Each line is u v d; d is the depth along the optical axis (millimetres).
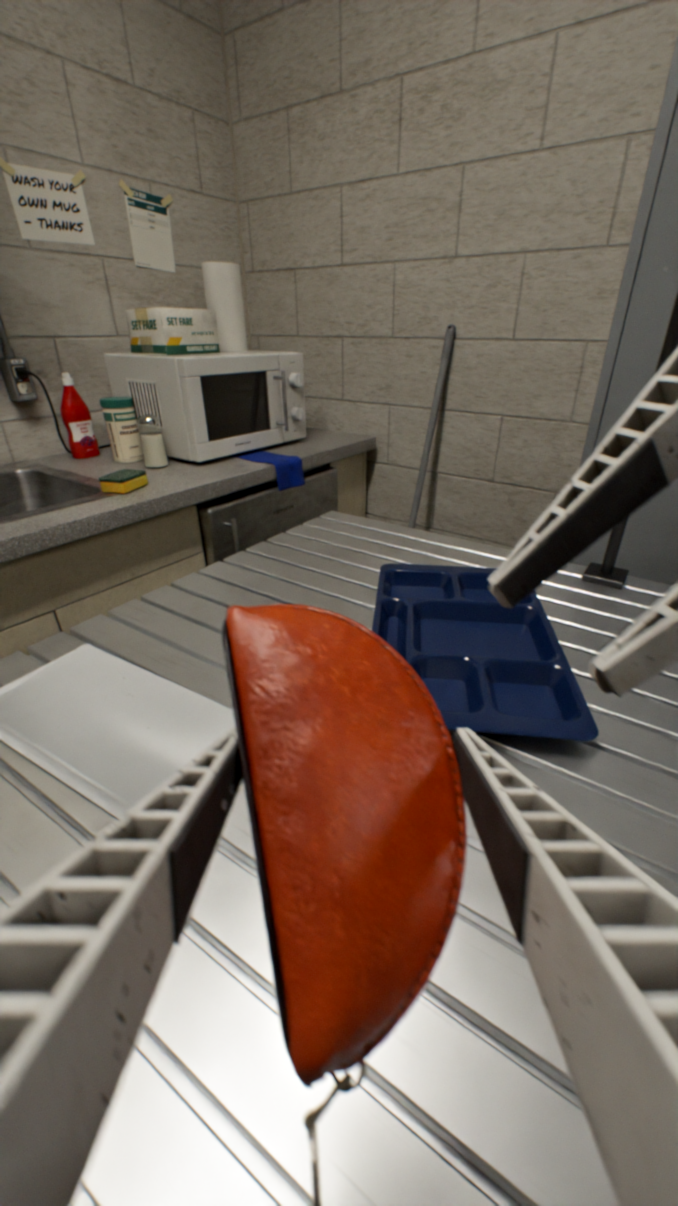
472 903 352
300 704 140
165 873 88
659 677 582
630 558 1039
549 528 158
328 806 128
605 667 120
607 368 928
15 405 1384
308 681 143
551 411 1442
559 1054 279
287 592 764
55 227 1339
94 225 1412
